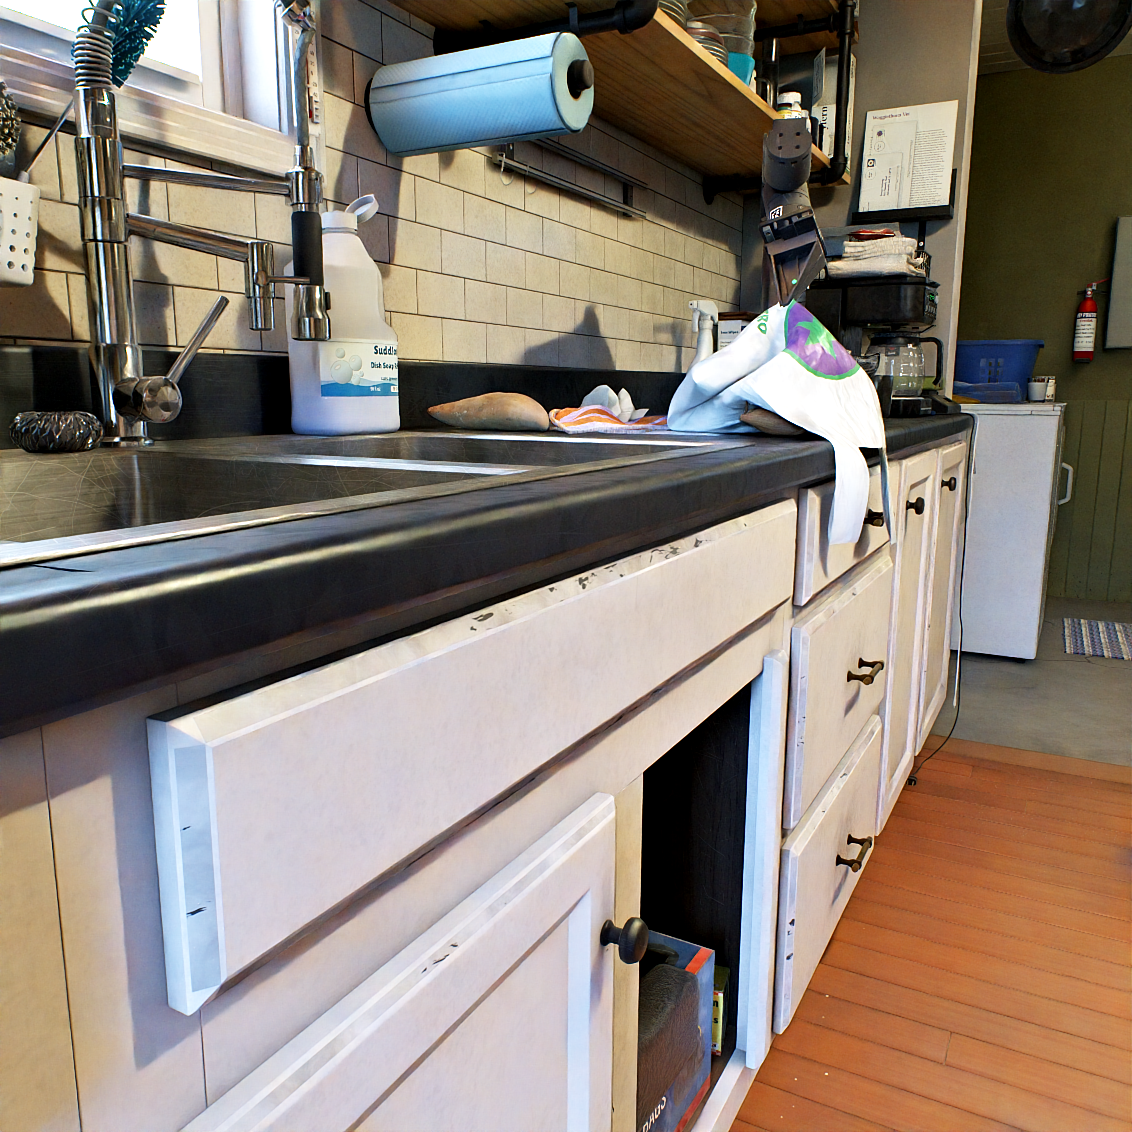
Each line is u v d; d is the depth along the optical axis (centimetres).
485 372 155.7
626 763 73.5
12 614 26.9
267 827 37.5
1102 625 400.9
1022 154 437.5
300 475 77.8
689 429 131.9
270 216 115.9
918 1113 131.1
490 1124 57.5
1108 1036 146.8
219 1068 39.2
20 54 87.0
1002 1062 141.1
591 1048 67.6
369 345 115.3
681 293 231.2
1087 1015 151.8
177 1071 37.2
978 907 183.3
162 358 101.6
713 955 106.0
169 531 38.4
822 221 255.1
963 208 244.4
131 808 34.3
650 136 199.1
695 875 119.2
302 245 98.1
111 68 89.5
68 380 92.5
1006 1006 153.9
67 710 28.6
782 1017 122.3
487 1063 56.5
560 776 63.9
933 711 232.2
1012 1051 143.4
